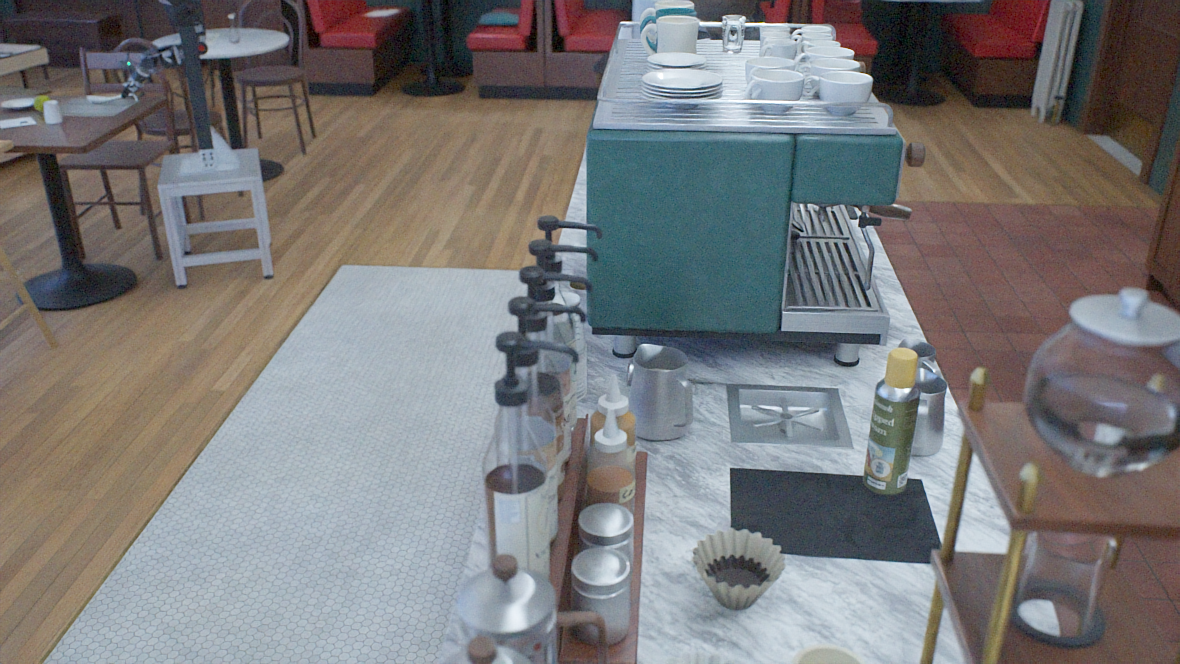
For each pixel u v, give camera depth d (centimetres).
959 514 105.4
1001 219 531.3
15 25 764.6
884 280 231.7
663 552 146.3
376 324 422.2
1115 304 88.0
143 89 488.6
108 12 830.8
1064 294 448.1
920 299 443.6
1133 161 619.4
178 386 376.6
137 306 437.9
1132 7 633.2
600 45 732.6
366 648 258.1
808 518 153.2
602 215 182.1
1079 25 668.9
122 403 365.7
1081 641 96.7
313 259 484.0
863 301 191.8
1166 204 426.5
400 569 285.1
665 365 176.5
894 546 147.3
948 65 796.6
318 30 744.4
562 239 254.2
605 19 788.6
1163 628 264.4
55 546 294.2
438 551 292.1
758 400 187.9
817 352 200.7
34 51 610.6
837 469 164.9
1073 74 693.1
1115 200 557.0
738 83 200.8
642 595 138.3
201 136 448.3
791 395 186.9
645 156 176.8
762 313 188.0
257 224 451.1
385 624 265.8
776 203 178.6
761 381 190.5
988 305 438.3
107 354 398.9
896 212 199.3
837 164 174.7
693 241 182.9
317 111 725.7
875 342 190.0
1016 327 419.4
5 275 390.4
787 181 176.9
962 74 757.3
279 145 651.1
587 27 759.0
